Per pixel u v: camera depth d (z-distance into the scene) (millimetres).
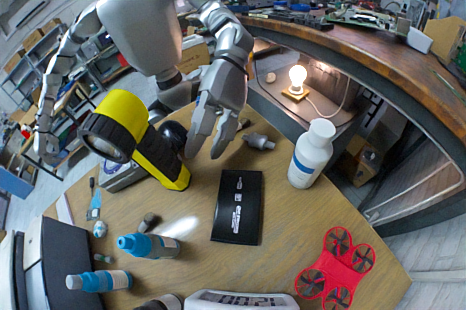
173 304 152
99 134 112
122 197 295
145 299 179
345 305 128
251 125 348
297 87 572
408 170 534
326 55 247
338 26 242
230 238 218
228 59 204
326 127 157
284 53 2118
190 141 221
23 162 1376
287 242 212
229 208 244
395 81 149
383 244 171
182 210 265
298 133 570
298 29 247
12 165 1237
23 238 123
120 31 272
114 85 2668
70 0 1164
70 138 1444
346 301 141
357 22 218
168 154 222
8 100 1248
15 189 1176
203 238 234
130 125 142
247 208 240
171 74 467
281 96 630
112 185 281
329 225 212
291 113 568
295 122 550
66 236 185
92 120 111
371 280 146
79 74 2089
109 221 267
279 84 680
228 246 222
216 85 202
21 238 118
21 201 1394
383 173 804
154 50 361
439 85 109
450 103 88
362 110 532
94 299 152
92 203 296
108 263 216
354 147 855
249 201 245
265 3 369
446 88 104
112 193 302
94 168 360
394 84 161
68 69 298
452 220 118
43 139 293
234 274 197
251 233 218
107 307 164
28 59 1105
